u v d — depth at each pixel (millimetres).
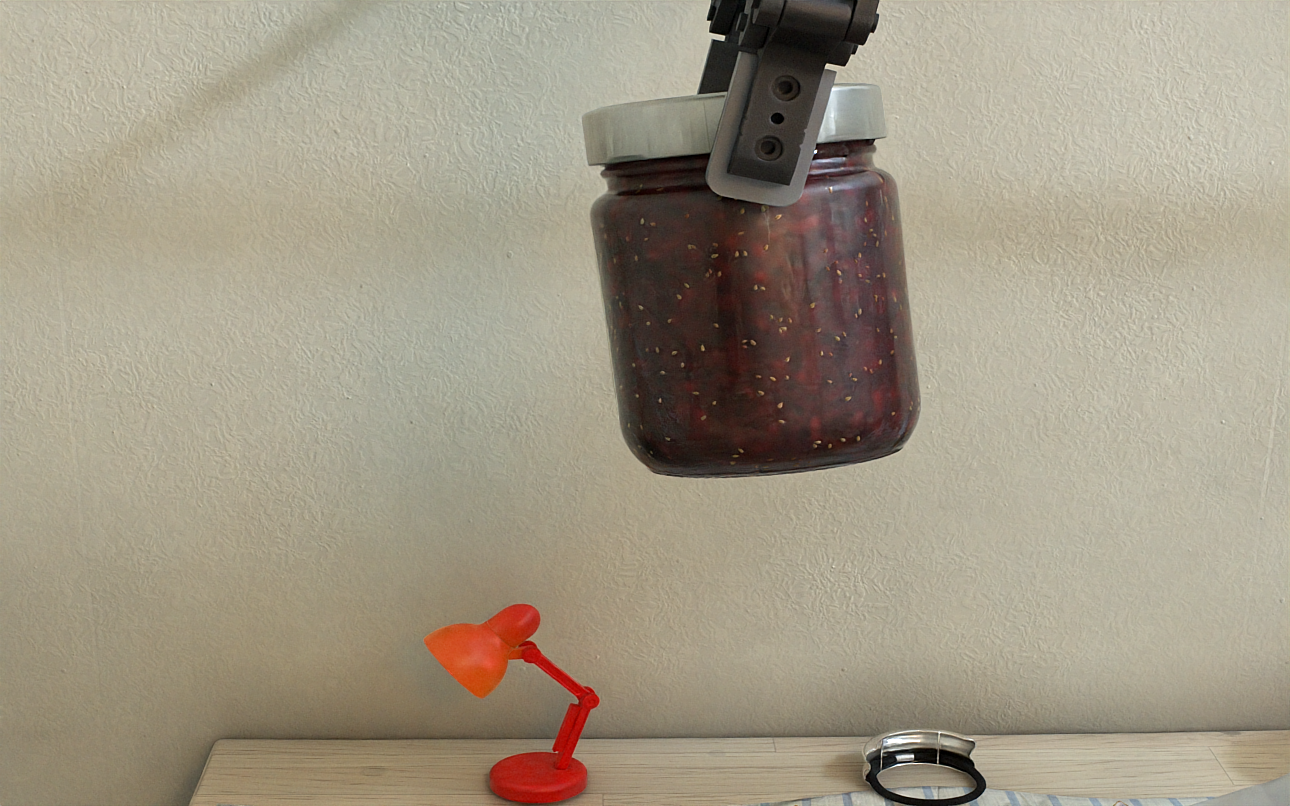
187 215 853
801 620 930
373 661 930
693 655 935
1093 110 851
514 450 896
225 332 872
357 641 926
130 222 853
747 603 926
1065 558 924
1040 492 912
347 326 873
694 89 842
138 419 885
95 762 944
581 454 898
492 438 894
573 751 889
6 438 885
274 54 830
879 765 909
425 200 855
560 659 933
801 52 440
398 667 932
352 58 832
